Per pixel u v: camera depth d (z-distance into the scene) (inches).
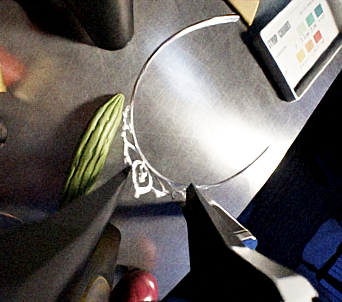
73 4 3.19
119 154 6.11
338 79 50.04
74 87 5.23
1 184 5.17
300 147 54.49
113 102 4.90
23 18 4.39
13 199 5.37
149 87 5.89
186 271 8.08
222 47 6.24
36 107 5.03
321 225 68.89
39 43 4.66
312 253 66.85
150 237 7.12
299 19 6.70
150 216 6.91
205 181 7.23
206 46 6.07
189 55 5.99
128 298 5.08
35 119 5.10
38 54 4.72
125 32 4.62
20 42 4.51
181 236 7.51
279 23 6.50
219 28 6.05
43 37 4.65
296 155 54.81
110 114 4.83
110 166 6.10
